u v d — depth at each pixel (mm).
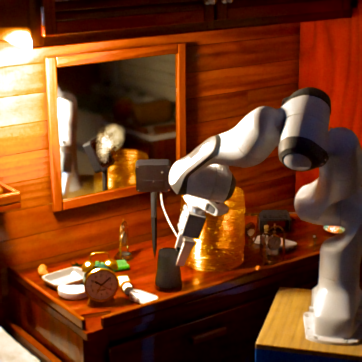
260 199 3282
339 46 3057
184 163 2359
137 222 2972
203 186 2381
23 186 2686
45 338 2562
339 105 3106
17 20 2356
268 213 3106
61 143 2718
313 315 2414
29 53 2598
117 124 2823
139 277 2698
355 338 2325
